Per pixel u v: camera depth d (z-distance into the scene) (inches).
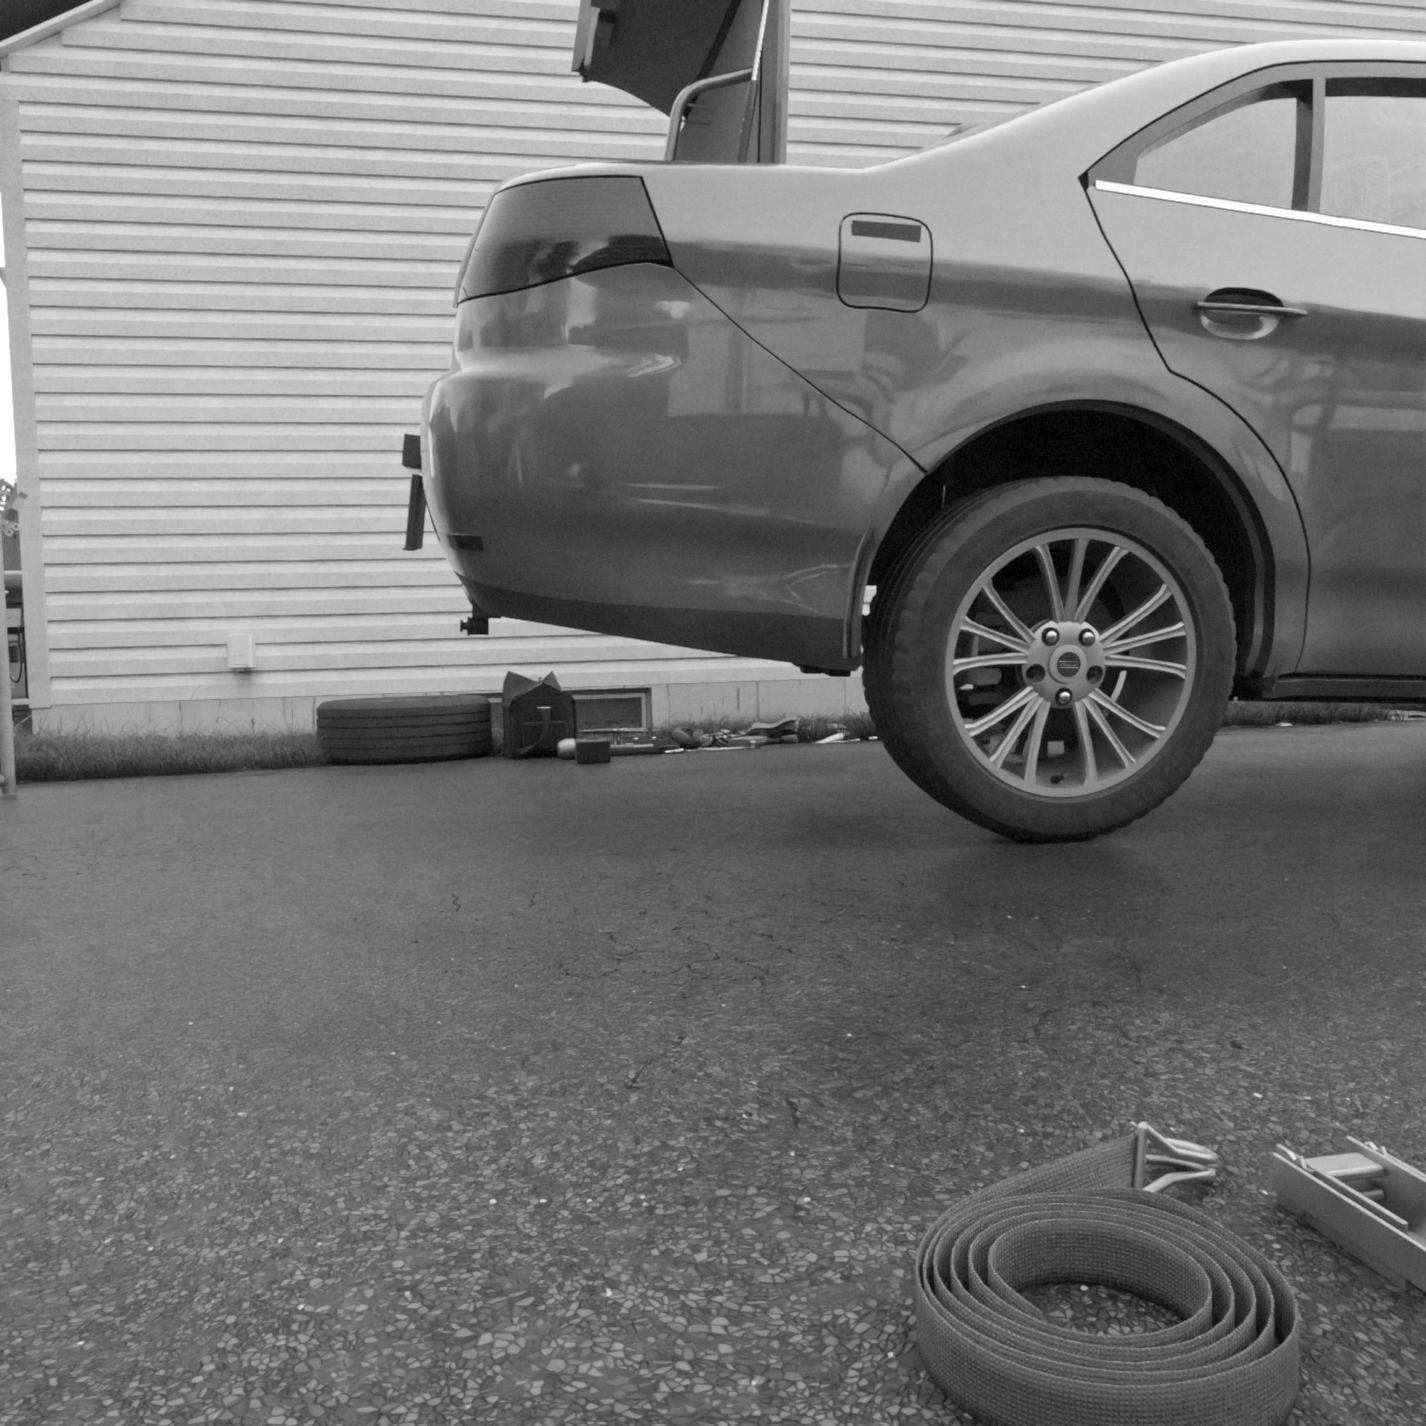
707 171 69.96
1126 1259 23.70
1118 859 72.04
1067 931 54.14
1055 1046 38.56
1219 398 75.45
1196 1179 27.90
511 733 164.06
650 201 70.08
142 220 183.90
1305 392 76.58
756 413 71.56
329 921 61.15
